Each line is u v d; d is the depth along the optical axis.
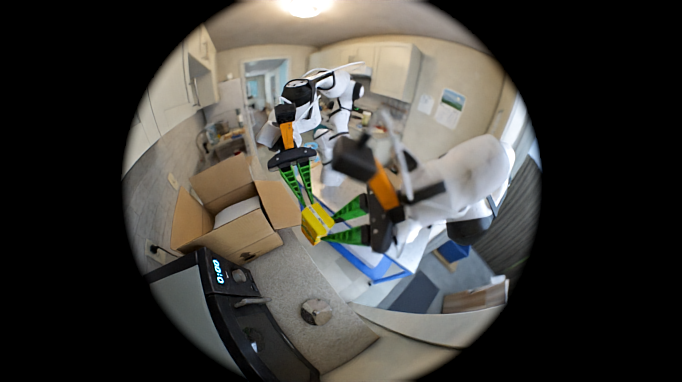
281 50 1.497
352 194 0.916
